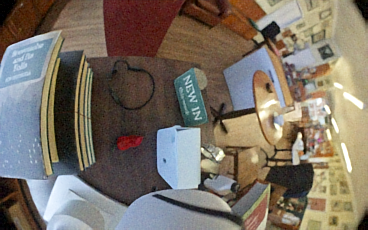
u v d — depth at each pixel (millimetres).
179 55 1310
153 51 699
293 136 3310
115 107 249
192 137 187
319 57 2490
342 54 1329
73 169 116
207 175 346
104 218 167
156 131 291
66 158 113
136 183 242
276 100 877
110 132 235
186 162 174
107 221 167
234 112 1109
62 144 113
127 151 248
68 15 608
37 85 65
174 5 368
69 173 110
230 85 1610
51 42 72
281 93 987
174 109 326
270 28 2108
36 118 63
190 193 58
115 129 242
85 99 182
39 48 61
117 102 246
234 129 1583
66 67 125
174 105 328
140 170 254
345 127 2460
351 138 1699
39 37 57
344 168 1969
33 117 60
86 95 195
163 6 364
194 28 1561
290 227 1657
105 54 879
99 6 828
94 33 816
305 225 1402
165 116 310
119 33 455
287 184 783
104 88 239
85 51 770
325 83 3985
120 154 238
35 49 56
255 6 1658
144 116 282
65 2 532
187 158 176
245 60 1287
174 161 177
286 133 3206
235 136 1574
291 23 1886
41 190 104
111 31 420
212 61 1594
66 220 82
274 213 1829
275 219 1707
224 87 1617
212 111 1317
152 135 284
